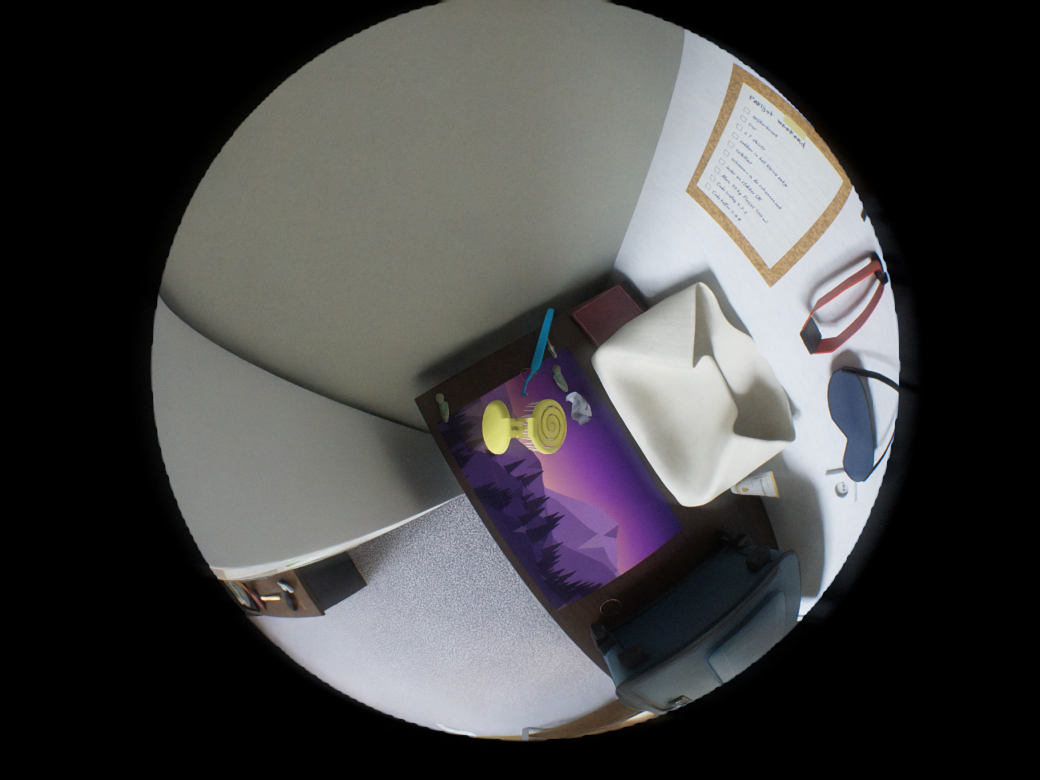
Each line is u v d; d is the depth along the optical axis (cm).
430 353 55.6
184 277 11.1
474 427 53.8
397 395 62.7
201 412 14.0
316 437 34.4
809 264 22.6
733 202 28.4
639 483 50.4
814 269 22.1
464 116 19.8
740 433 42.8
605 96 22.9
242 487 16.1
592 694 81.3
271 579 63.6
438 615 101.3
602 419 53.9
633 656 25.6
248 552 12.0
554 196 36.1
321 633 88.5
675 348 39.9
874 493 12.0
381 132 17.1
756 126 16.8
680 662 21.8
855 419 18.2
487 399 55.2
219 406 17.3
